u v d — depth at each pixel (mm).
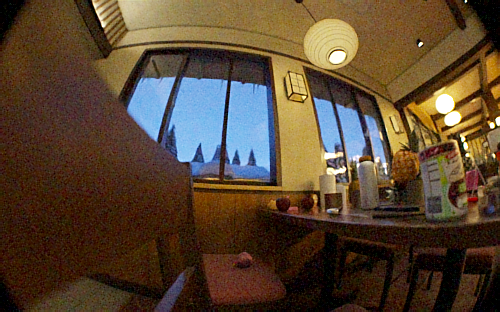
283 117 1233
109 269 643
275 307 371
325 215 416
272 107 1250
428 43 810
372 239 184
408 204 287
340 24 555
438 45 693
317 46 704
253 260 675
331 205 661
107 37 942
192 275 193
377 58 1550
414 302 306
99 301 405
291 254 942
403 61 1375
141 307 529
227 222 927
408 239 121
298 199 1063
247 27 1490
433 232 86
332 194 671
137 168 102
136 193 100
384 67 1661
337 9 1048
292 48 1605
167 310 96
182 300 137
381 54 1450
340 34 585
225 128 1193
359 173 481
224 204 955
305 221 407
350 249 826
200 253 238
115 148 72
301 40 1616
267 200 1017
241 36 1483
